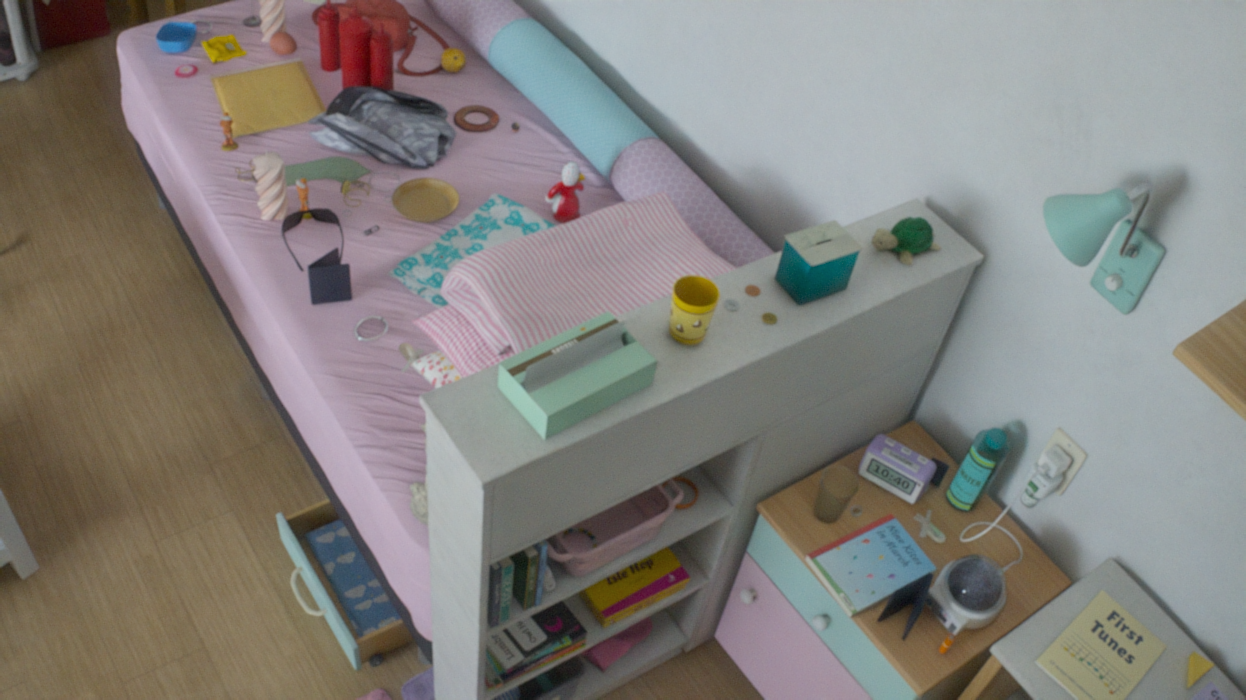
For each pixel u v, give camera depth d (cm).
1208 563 174.8
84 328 283.7
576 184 244.4
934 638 189.3
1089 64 162.1
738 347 168.5
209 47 277.4
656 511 196.0
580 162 264.4
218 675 225.2
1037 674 172.8
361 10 282.5
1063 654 175.1
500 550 162.7
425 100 266.4
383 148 253.0
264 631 233.9
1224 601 174.2
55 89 351.7
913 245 186.6
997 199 187.8
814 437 202.0
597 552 183.0
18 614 226.3
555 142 268.9
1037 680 172.0
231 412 272.1
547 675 228.1
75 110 345.2
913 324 194.3
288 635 234.1
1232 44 140.8
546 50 270.5
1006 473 209.3
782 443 195.4
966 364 208.4
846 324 176.8
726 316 172.6
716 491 204.6
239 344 287.2
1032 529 208.3
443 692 214.7
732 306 173.9
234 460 262.7
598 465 162.5
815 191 227.0
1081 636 177.8
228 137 256.2
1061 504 199.7
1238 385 137.7
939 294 192.3
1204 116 148.8
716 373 164.4
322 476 237.5
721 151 248.3
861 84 204.9
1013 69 174.6
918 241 186.2
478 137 266.8
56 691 216.2
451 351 198.1
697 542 219.3
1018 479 207.0
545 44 272.1
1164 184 158.7
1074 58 164.0
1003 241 190.1
